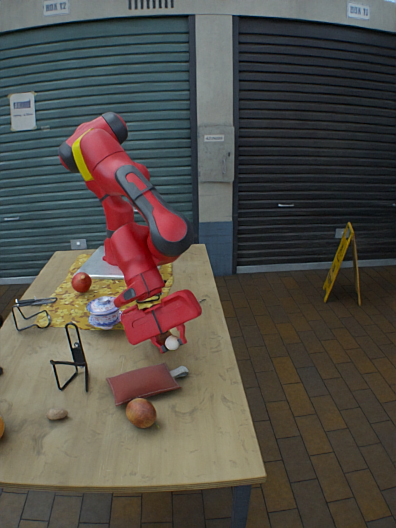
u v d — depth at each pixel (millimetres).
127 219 1367
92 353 923
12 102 2550
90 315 1039
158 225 804
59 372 848
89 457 620
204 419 715
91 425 695
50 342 965
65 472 584
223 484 581
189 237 821
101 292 1242
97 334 1005
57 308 1139
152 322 869
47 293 1239
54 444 643
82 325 1046
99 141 883
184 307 845
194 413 731
